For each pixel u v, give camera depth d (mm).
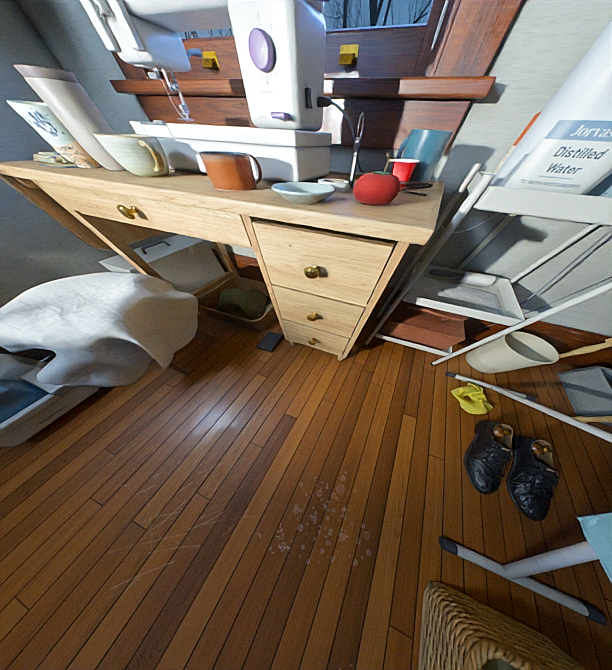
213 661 373
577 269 571
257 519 511
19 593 417
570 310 692
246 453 614
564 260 563
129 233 678
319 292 438
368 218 238
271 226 319
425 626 400
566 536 512
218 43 442
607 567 199
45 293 490
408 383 814
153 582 434
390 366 871
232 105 502
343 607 421
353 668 373
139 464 583
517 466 603
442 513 534
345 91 394
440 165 476
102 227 567
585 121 226
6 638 380
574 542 505
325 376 821
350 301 437
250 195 297
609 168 250
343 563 464
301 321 612
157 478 562
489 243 592
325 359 884
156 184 325
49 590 421
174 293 608
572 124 232
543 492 535
